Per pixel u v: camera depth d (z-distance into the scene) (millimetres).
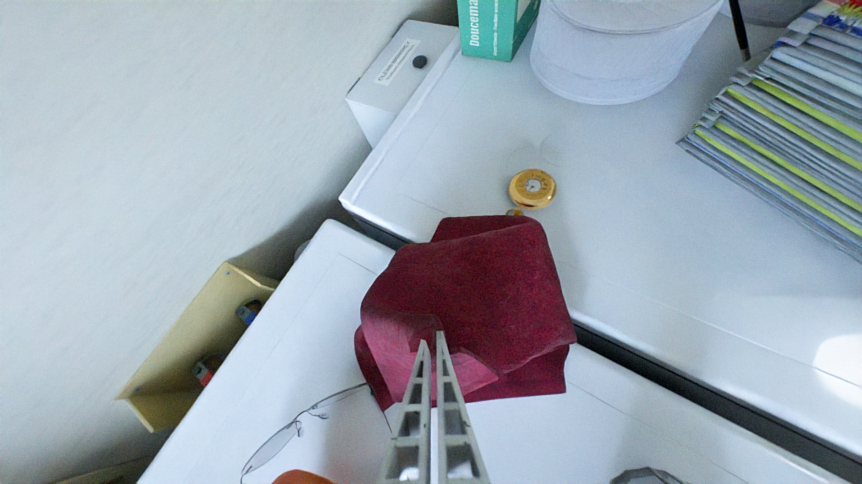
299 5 355
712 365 232
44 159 236
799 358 222
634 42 280
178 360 404
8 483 302
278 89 375
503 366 231
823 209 236
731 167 268
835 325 226
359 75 480
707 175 290
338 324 298
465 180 343
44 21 211
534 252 259
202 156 331
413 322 186
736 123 258
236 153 362
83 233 273
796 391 216
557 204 309
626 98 335
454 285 270
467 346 237
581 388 237
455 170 351
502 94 384
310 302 314
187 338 402
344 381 275
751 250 257
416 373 141
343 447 253
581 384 238
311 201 502
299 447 260
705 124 274
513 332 239
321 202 523
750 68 233
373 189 366
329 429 261
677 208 283
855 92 184
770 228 261
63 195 253
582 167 320
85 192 263
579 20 293
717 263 258
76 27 224
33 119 224
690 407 221
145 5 249
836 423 206
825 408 210
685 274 259
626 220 288
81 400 327
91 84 241
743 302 243
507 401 243
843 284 235
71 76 231
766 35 340
